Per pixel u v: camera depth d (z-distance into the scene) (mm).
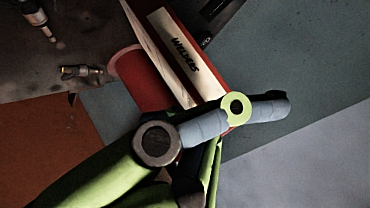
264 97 96
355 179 455
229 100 90
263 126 571
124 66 376
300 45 451
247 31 521
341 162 464
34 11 195
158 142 78
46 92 344
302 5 426
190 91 177
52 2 215
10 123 1151
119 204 67
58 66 306
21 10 189
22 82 291
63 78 325
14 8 189
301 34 443
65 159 1222
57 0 216
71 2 227
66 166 1205
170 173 887
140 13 192
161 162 77
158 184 75
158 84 372
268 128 563
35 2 195
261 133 582
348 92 417
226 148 686
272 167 590
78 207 63
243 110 90
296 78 477
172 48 184
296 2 431
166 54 184
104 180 67
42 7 213
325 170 493
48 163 1159
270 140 569
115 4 267
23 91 308
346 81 414
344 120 436
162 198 69
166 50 184
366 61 383
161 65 260
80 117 1415
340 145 456
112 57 366
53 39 233
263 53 511
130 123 1075
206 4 393
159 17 191
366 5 360
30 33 231
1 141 1083
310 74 455
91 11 254
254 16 498
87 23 267
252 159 629
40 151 1167
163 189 73
